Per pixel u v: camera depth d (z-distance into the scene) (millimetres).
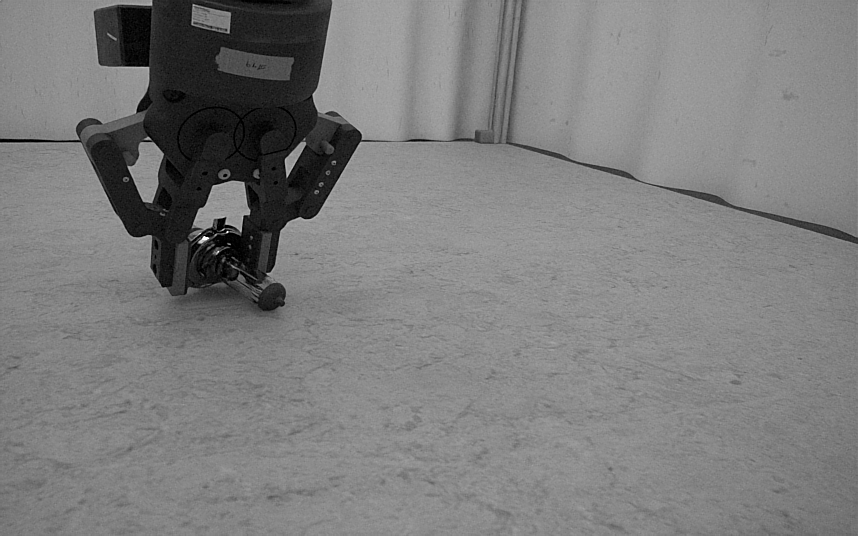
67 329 390
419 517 260
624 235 649
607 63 953
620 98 949
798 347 430
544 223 671
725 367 397
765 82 756
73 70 898
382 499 269
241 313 426
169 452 288
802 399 367
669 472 297
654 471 297
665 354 409
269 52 343
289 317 425
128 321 405
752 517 272
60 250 512
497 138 1116
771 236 679
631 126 941
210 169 386
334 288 475
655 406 350
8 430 296
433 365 377
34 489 261
